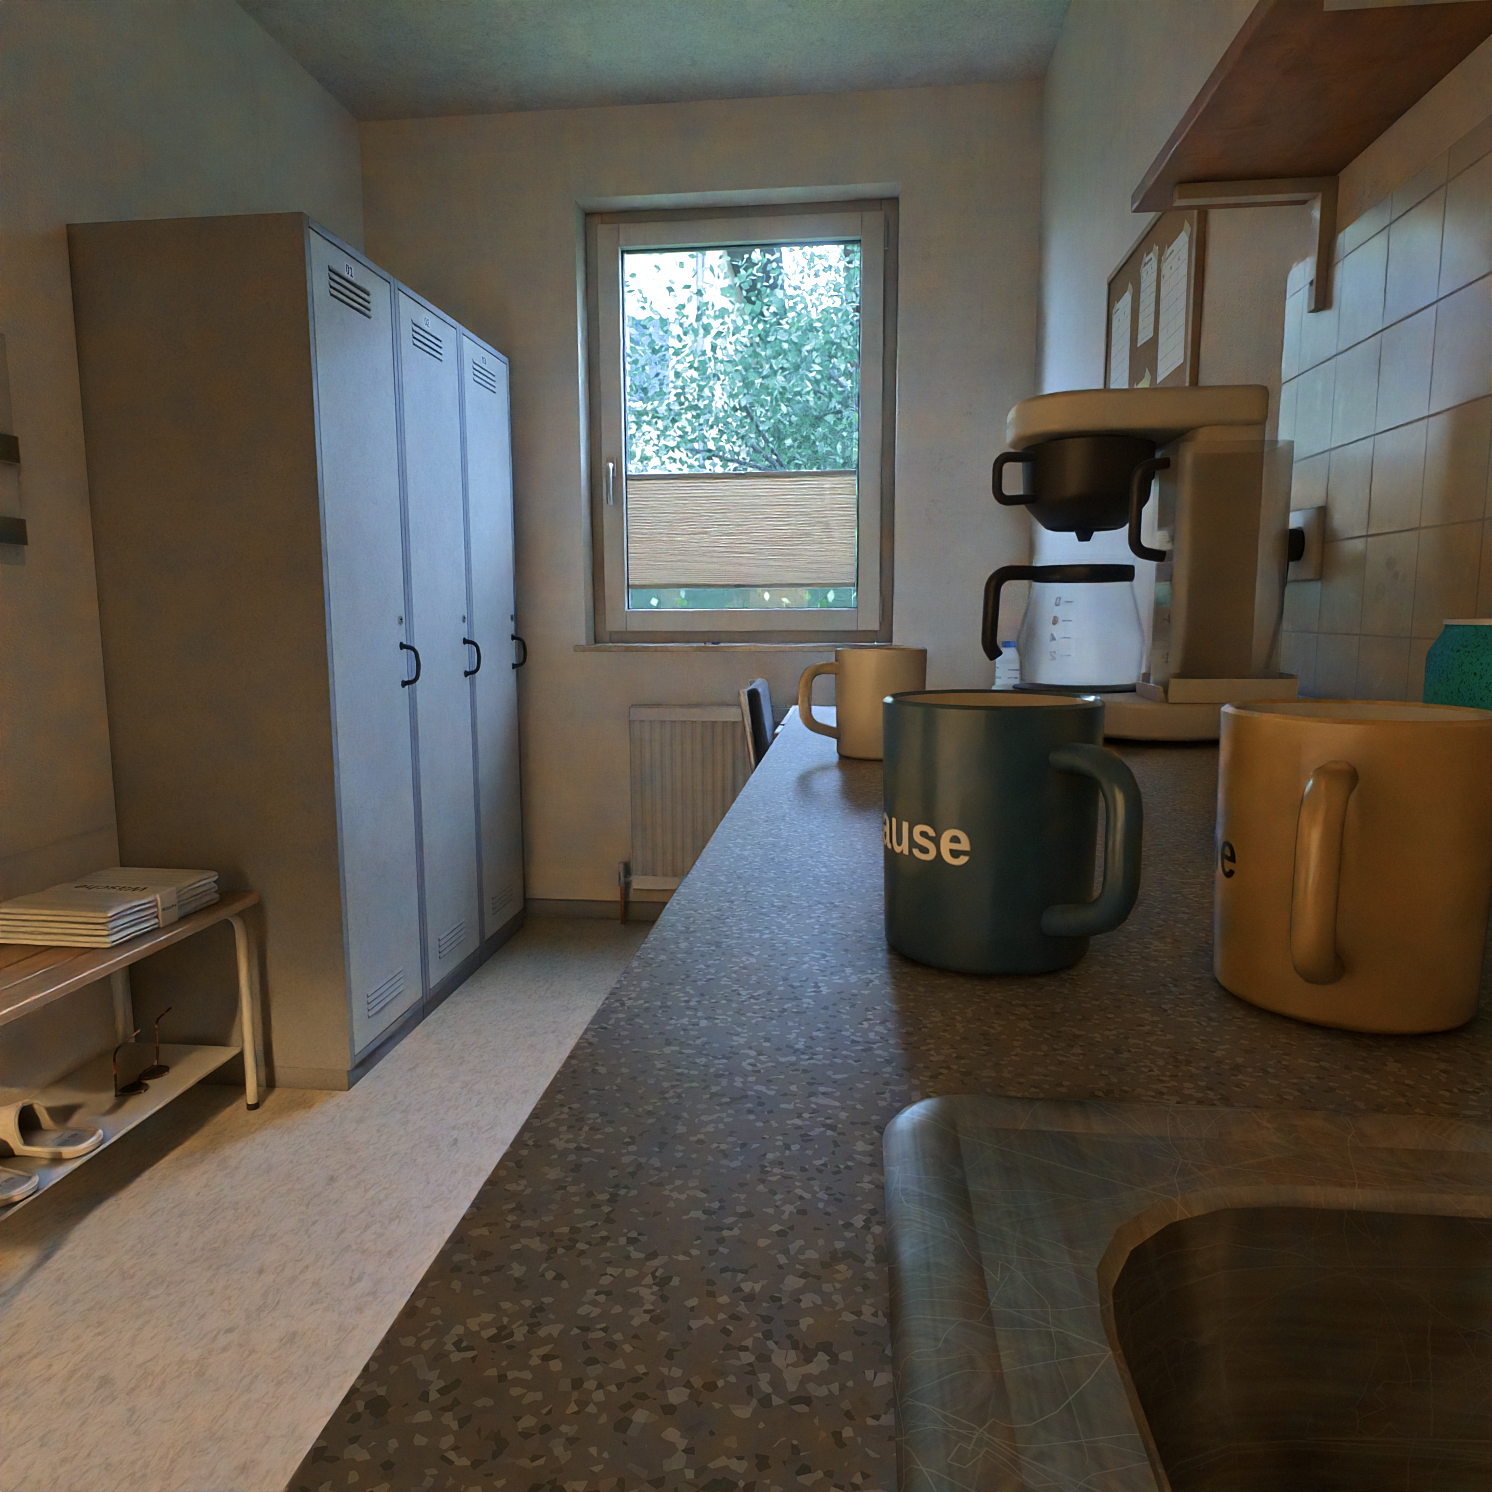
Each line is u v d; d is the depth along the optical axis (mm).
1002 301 3124
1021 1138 248
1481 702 462
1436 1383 224
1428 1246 222
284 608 2124
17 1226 1762
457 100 3138
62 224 2067
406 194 3285
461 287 3303
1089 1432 159
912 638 3284
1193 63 1655
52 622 2052
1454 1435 224
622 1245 211
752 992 350
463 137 3242
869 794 726
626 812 3465
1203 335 1592
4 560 1920
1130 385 1975
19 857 1977
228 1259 1669
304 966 2224
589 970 3007
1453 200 909
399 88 3065
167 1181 1899
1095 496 1051
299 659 2135
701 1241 212
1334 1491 228
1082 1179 230
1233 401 1013
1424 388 952
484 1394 171
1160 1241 218
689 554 3444
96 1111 1877
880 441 3311
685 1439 161
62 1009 2088
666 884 3378
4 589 1936
